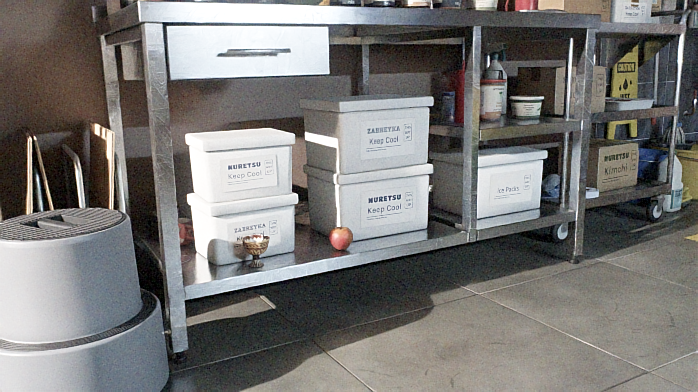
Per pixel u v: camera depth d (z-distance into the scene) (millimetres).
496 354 1556
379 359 1544
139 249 2146
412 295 1964
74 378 1196
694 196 3168
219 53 1472
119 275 1284
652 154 3241
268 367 1516
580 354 1544
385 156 1851
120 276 1287
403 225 1935
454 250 2421
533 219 2077
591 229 2672
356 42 2354
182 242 1848
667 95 3438
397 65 2538
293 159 2379
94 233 1228
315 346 1624
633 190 2617
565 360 1515
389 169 1867
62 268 1195
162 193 1445
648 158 3035
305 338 1674
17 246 1175
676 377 1419
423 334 1681
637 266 2185
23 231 1241
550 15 1936
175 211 1467
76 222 1360
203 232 1704
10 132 1888
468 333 1680
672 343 1589
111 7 1757
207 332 1723
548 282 2049
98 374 1218
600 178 2678
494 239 2557
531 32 2270
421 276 2136
